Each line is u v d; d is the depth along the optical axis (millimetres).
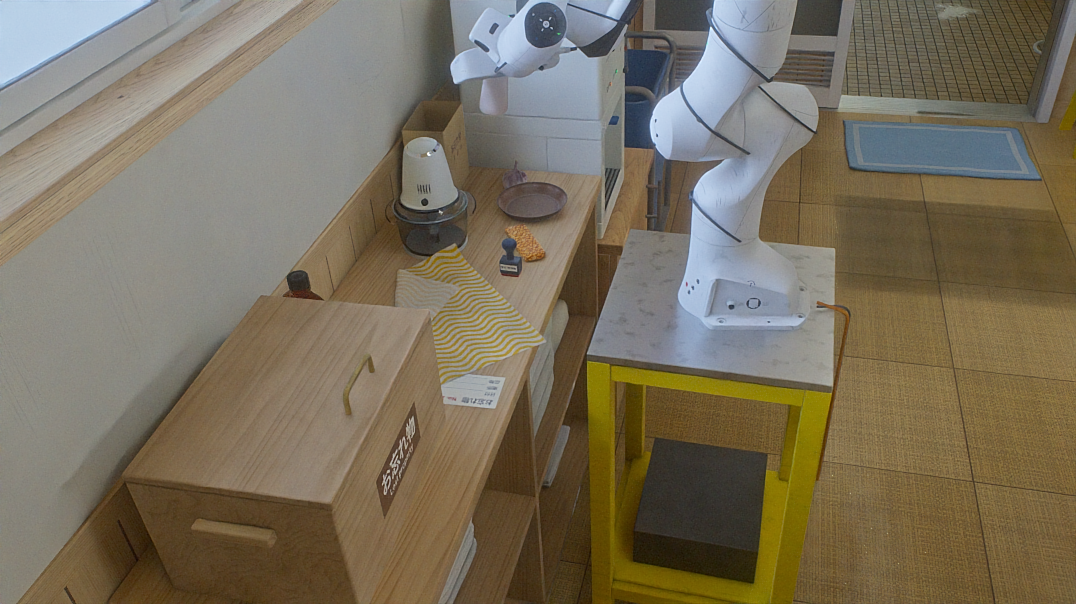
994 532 2162
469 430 1381
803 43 3936
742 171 1418
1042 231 3197
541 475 1800
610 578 1822
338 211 1688
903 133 3840
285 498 1007
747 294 1508
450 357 1523
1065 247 3110
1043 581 2046
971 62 4431
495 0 1855
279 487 1017
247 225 1392
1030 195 3397
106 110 1144
